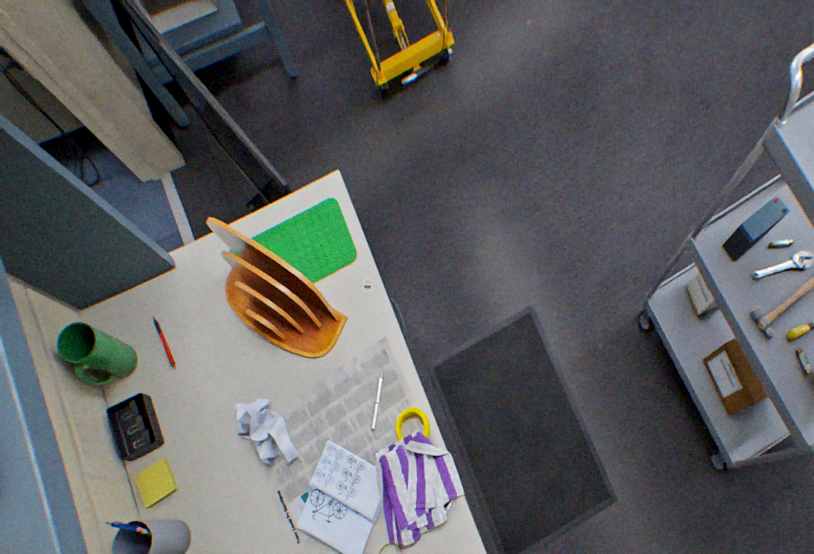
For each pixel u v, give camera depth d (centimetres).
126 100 165.4
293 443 91.4
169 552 83.2
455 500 89.3
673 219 187.1
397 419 89.4
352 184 190.7
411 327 180.2
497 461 170.3
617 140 193.3
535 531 166.1
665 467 170.5
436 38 189.0
